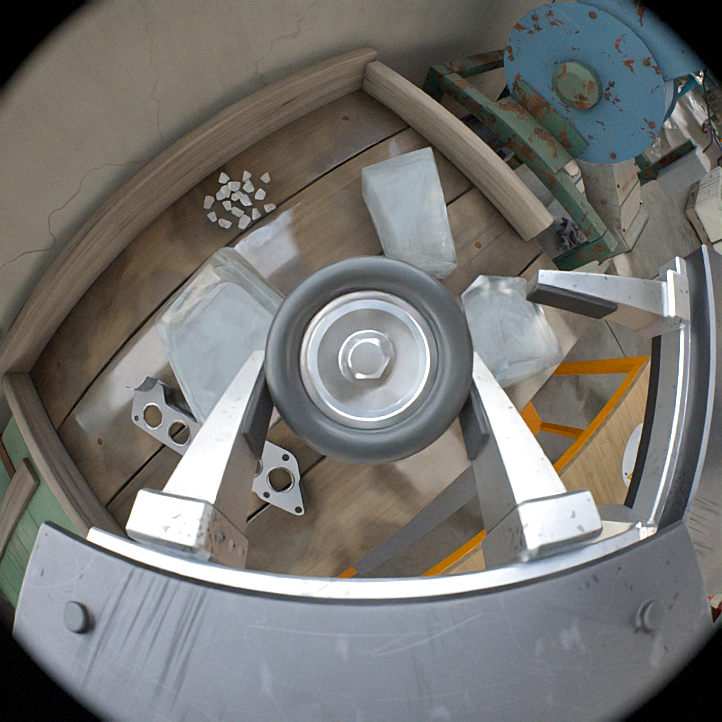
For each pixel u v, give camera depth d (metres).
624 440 0.457
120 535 0.357
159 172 0.340
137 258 0.408
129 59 0.191
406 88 0.403
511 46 0.373
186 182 0.401
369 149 0.460
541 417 1.262
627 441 0.458
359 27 0.373
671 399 0.076
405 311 0.087
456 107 0.926
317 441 0.082
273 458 0.408
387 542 0.912
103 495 0.373
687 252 1.530
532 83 0.419
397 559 1.154
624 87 0.270
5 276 0.261
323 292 0.085
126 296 0.402
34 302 0.298
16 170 0.174
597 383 1.311
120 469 0.382
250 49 0.307
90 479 0.372
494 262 0.466
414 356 0.089
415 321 0.086
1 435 0.356
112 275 0.401
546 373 0.463
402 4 0.346
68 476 0.334
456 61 0.482
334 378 0.091
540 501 0.051
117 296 0.400
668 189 0.492
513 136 0.482
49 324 0.354
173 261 0.415
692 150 0.374
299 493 0.407
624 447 0.456
